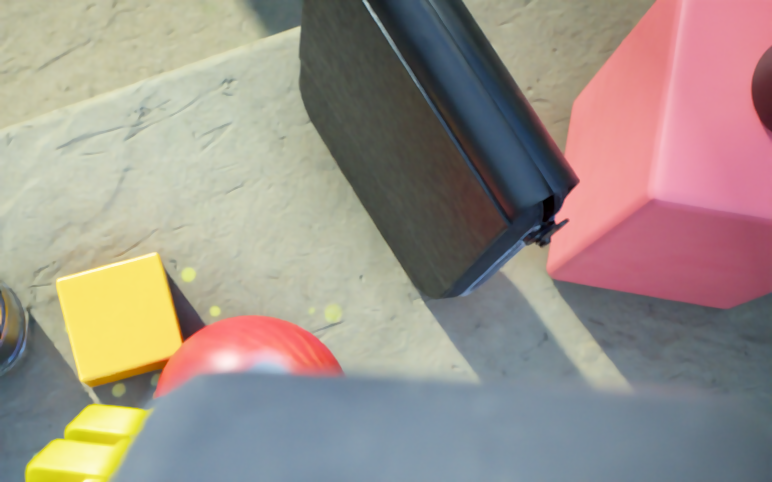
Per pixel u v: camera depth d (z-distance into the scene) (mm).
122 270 444
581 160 434
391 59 329
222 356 398
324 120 446
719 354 460
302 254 468
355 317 466
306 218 470
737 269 395
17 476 464
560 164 310
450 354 463
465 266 374
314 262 468
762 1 341
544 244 336
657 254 395
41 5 1059
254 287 468
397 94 340
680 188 339
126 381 466
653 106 351
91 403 465
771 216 338
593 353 462
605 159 398
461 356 463
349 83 379
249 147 473
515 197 311
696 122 339
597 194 400
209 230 470
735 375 460
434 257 405
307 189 471
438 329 464
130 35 1055
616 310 463
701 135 338
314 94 438
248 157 472
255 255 469
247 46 478
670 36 347
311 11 373
